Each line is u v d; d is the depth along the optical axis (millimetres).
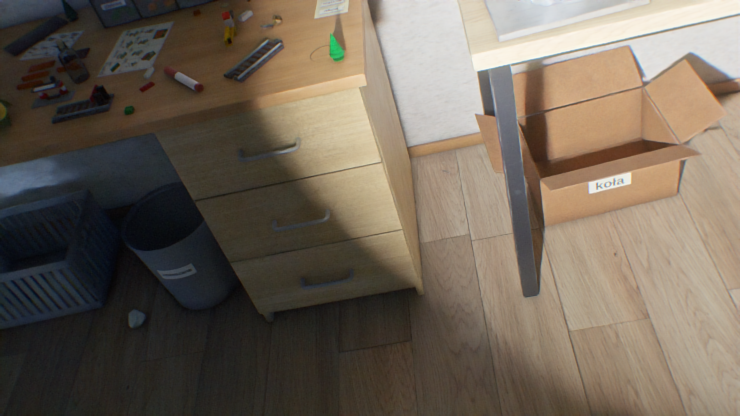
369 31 1782
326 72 1375
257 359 1874
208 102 1403
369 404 1700
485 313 1802
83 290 2091
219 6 1686
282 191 1587
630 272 1782
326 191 1591
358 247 1723
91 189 2354
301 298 1853
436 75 2083
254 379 1832
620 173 1683
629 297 1732
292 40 1492
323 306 1945
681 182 1944
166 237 2086
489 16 1328
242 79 1421
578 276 1811
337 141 1492
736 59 2076
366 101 1457
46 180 2320
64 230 2323
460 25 1971
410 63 2052
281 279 1797
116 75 1572
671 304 1692
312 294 1843
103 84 1557
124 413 1856
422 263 1967
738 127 2035
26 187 2339
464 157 2226
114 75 1574
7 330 2181
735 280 1695
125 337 2042
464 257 1945
